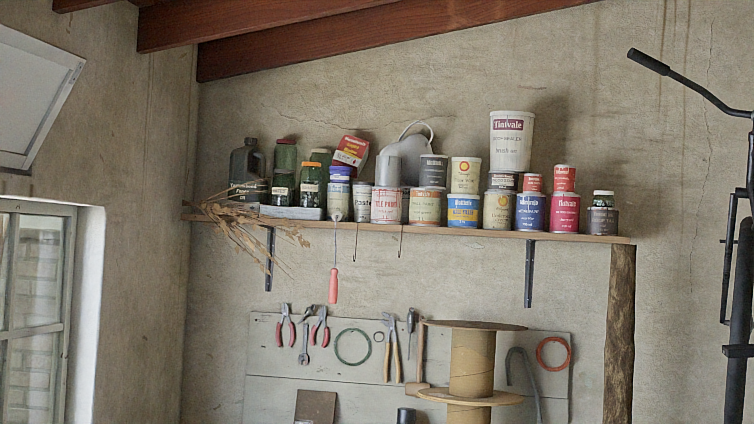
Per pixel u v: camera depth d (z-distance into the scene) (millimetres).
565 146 3982
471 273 4016
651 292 3914
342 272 4090
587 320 3945
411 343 4020
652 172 3931
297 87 4147
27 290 4285
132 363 3646
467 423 3714
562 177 3747
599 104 3970
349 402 4047
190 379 4164
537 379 3945
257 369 4106
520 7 3969
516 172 3807
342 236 4096
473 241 4020
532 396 3948
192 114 4126
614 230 3722
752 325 3300
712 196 3895
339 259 4094
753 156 3079
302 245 3816
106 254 3386
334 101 4122
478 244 4016
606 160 3958
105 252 3377
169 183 3914
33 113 2778
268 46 4109
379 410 4028
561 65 3997
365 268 4077
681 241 3905
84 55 3157
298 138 4138
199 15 3516
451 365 3777
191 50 4079
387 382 4007
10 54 2538
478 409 3719
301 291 4111
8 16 2709
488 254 4009
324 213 3955
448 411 3768
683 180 3913
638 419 3903
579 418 3935
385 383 4029
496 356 3971
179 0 3528
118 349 3519
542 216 3759
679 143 3921
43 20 2895
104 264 3374
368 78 4106
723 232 3884
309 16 3474
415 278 4047
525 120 3793
